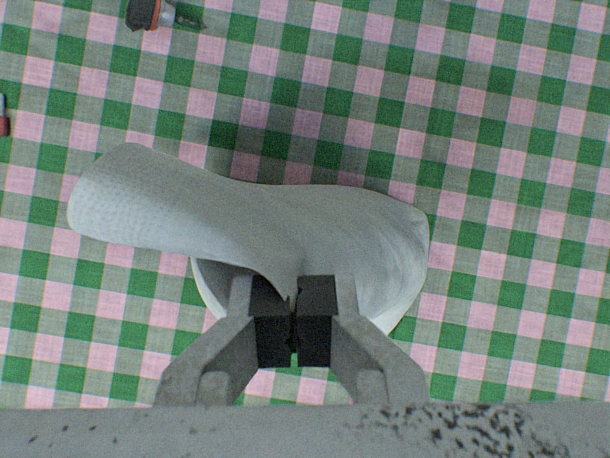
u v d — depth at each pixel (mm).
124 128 428
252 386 442
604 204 451
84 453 82
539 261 450
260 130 434
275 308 122
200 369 105
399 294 325
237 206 156
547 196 448
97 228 133
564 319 453
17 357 432
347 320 119
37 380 433
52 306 431
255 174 435
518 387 454
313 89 435
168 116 430
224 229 133
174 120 430
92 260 431
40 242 429
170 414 89
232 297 125
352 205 314
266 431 85
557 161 447
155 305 435
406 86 439
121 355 436
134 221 131
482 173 445
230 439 84
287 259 134
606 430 85
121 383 437
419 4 436
